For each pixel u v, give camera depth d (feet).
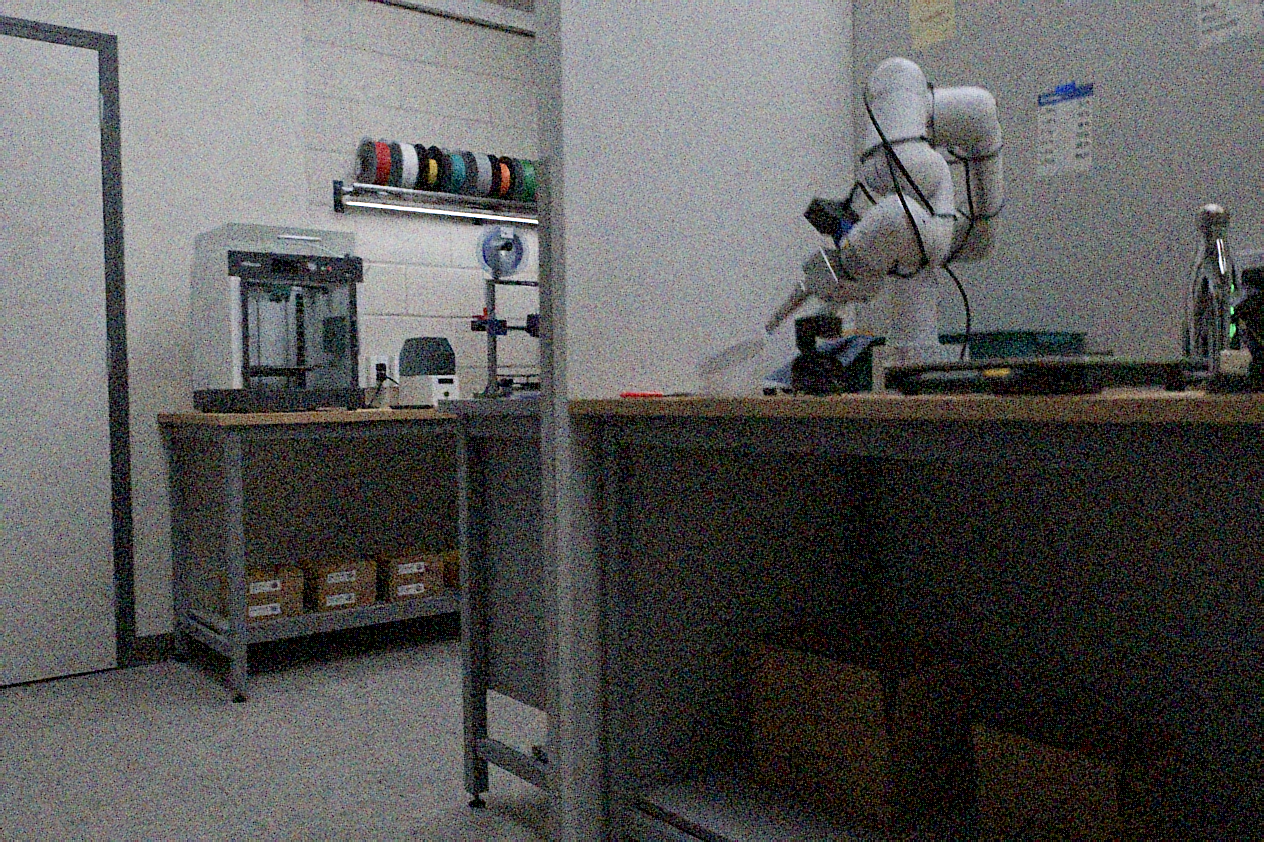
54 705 10.393
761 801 5.861
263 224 12.641
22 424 11.085
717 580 6.667
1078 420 3.566
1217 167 5.523
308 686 10.922
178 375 12.070
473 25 14.349
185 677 11.350
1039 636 6.408
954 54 6.751
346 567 11.939
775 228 6.945
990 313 6.604
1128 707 5.987
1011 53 6.435
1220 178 5.513
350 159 13.300
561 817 6.123
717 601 6.669
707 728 6.631
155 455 11.930
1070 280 6.181
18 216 11.038
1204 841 5.261
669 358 6.402
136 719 9.898
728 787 6.074
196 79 12.150
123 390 11.680
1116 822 4.669
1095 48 6.020
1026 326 6.413
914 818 5.499
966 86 6.689
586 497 6.036
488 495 7.587
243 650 10.392
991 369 4.433
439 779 8.236
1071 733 5.412
